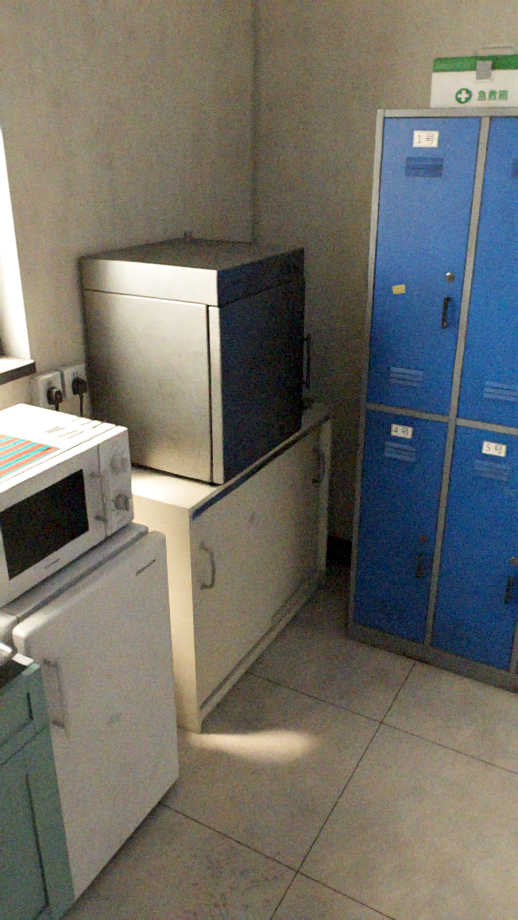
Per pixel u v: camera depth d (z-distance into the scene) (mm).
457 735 2328
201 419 2047
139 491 2107
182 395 2050
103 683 1706
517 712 2422
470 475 2304
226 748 2277
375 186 2134
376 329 2287
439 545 2443
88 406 2254
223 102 2558
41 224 1950
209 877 1881
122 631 1732
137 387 2120
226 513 2230
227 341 1956
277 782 2157
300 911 1799
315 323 2919
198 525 2097
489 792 2126
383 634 2684
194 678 2244
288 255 2174
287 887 1857
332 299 2848
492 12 2259
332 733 2335
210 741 2303
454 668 2589
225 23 2480
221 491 2161
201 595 2193
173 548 2092
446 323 2169
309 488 2834
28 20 1788
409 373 2280
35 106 1857
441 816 2051
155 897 1831
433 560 2474
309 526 2911
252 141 2769
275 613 2788
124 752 1844
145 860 1925
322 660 2659
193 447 2096
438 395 2263
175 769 2100
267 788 2138
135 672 1816
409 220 2122
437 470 2353
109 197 2155
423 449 2351
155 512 2077
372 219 2172
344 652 2700
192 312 1936
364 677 2576
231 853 1944
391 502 2476
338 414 3012
